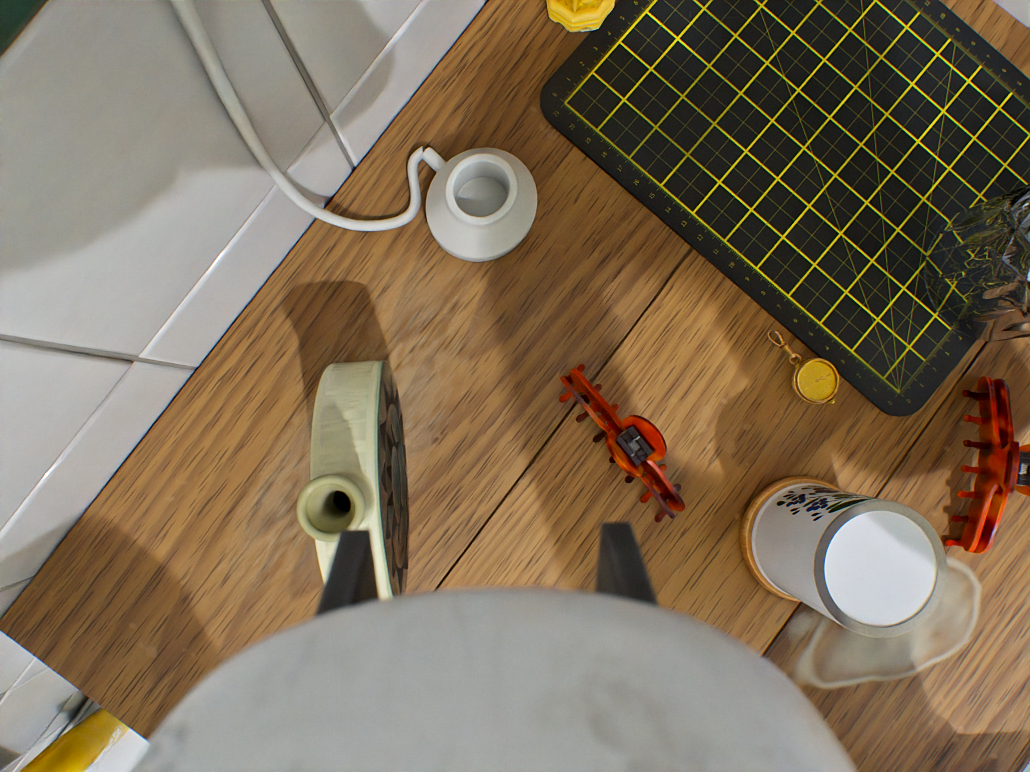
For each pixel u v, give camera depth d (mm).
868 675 370
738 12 378
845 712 369
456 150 372
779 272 373
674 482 370
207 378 362
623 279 373
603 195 374
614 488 368
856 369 373
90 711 647
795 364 370
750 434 372
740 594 369
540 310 370
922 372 374
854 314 374
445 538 364
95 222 220
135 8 178
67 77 174
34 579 355
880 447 375
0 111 164
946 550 374
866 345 373
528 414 368
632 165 372
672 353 372
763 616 369
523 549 365
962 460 376
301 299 366
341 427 269
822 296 373
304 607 360
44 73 168
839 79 378
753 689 55
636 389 371
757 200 374
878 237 376
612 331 371
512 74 375
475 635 54
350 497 241
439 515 364
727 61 376
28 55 161
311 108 290
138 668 355
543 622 55
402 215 363
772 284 373
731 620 368
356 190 369
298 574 360
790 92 377
